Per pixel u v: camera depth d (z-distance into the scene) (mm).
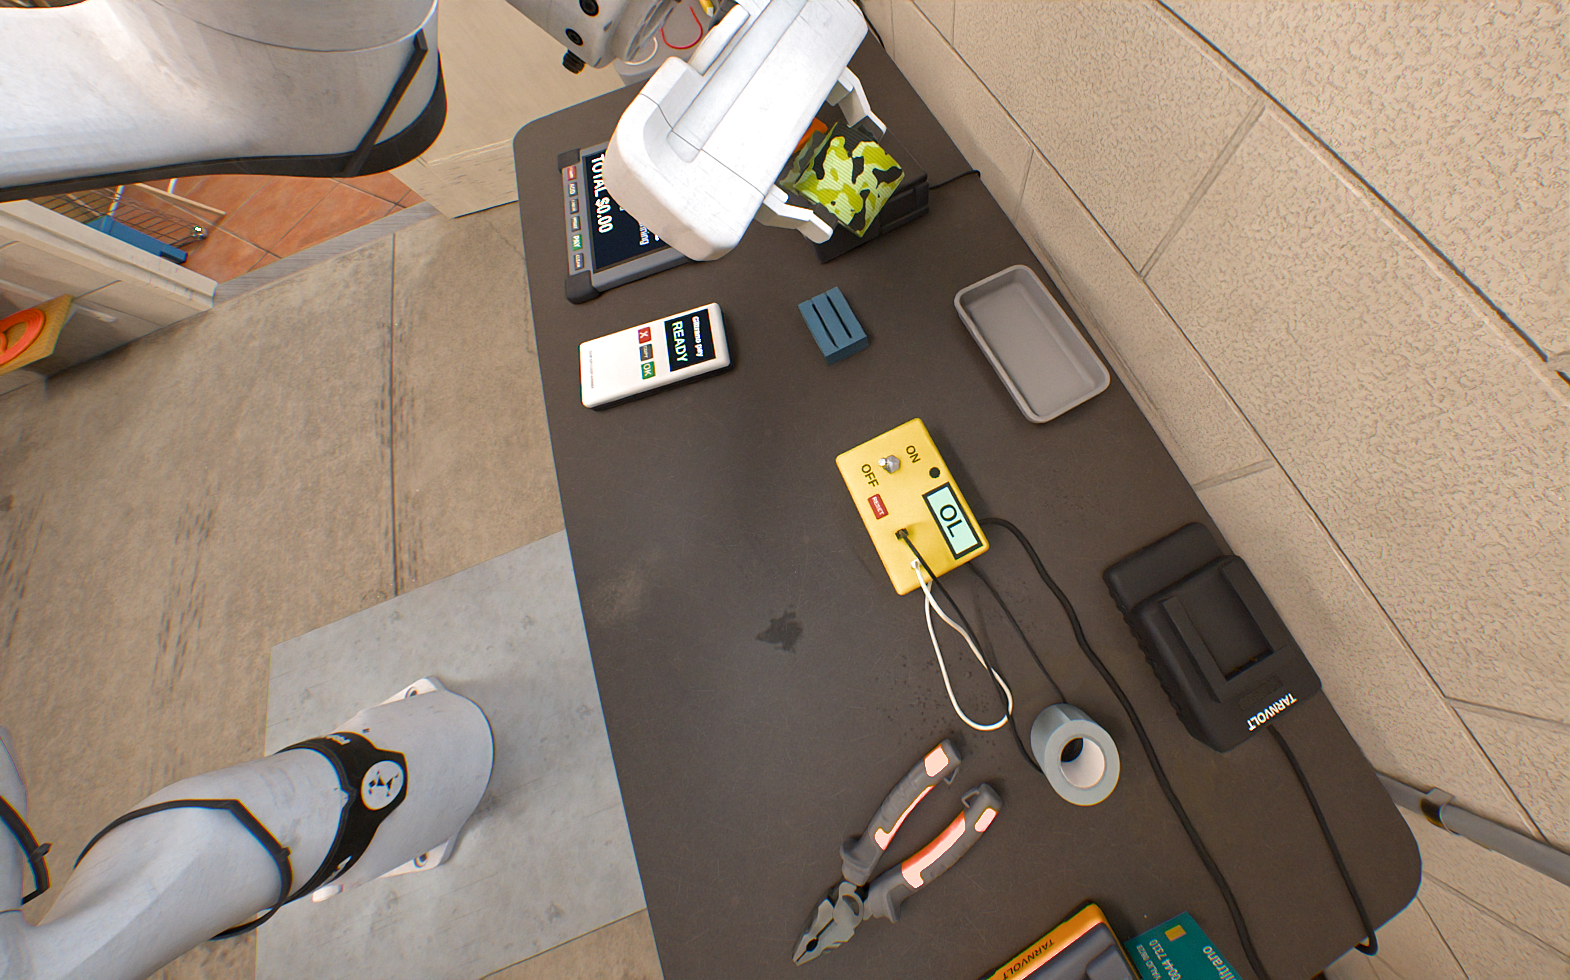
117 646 1092
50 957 211
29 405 1389
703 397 513
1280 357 349
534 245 605
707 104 239
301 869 326
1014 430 487
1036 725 376
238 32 140
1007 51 507
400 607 544
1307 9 239
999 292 545
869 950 332
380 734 417
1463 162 207
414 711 459
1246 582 367
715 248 242
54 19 146
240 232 1649
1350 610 374
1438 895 390
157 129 162
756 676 408
